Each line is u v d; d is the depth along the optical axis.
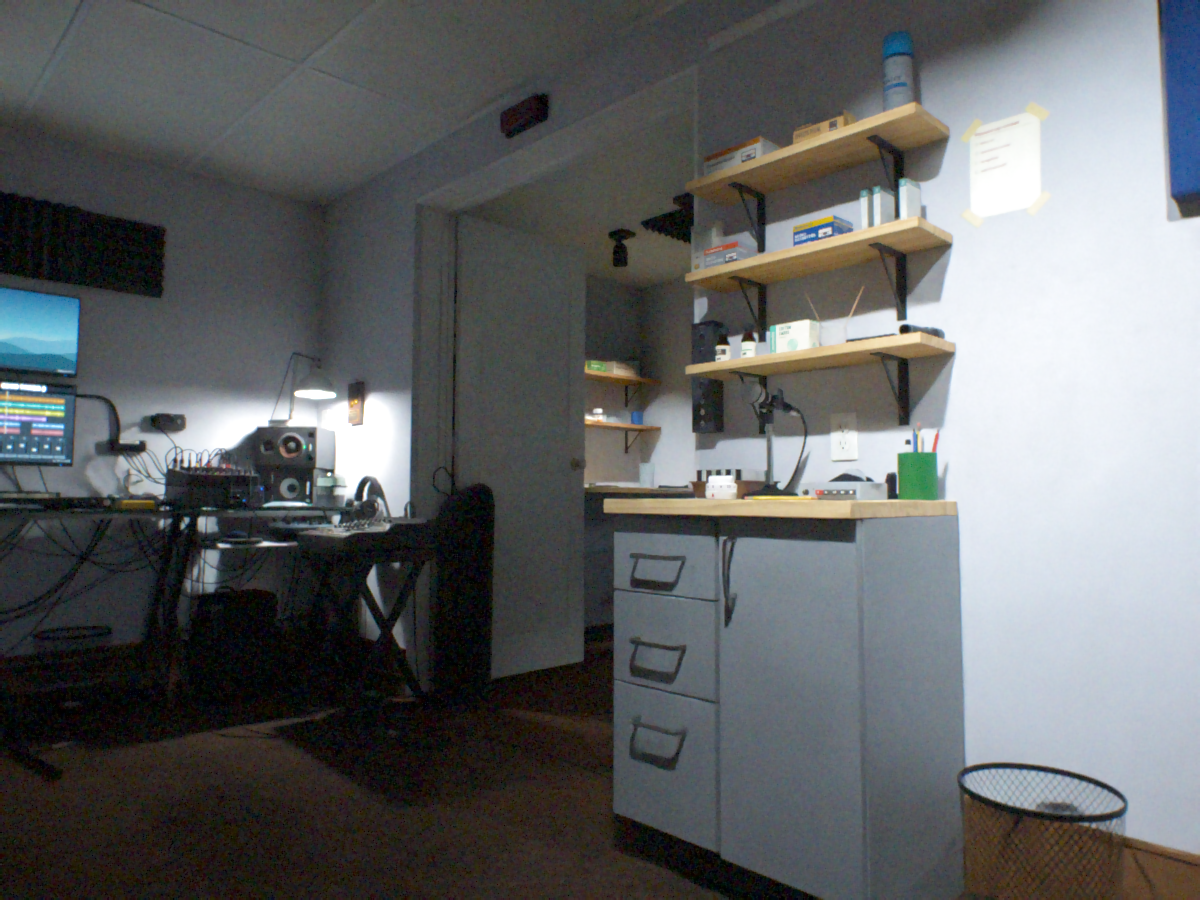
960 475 1.749
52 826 1.990
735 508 1.604
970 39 1.780
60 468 3.261
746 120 2.208
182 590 3.552
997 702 1.673
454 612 3.225
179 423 3.537
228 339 3.735
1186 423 1.466
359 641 3.290
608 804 2.146
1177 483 1.471
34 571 3.185
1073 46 1.631
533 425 3.787
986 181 1.740
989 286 1.725
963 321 1.761
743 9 2.234
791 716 1.519
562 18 2.480
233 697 3.194
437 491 3.438
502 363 3.673
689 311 5.343
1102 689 1.539
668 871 1.764
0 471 3.125
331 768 2.421
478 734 2.750
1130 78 1.556
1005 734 1.659
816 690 1.485
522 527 3.713
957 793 1.674
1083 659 1.565
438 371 3.477
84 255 3.319
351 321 3.797
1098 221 1.583
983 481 1.714
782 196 2.112
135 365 3.464
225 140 3.341
